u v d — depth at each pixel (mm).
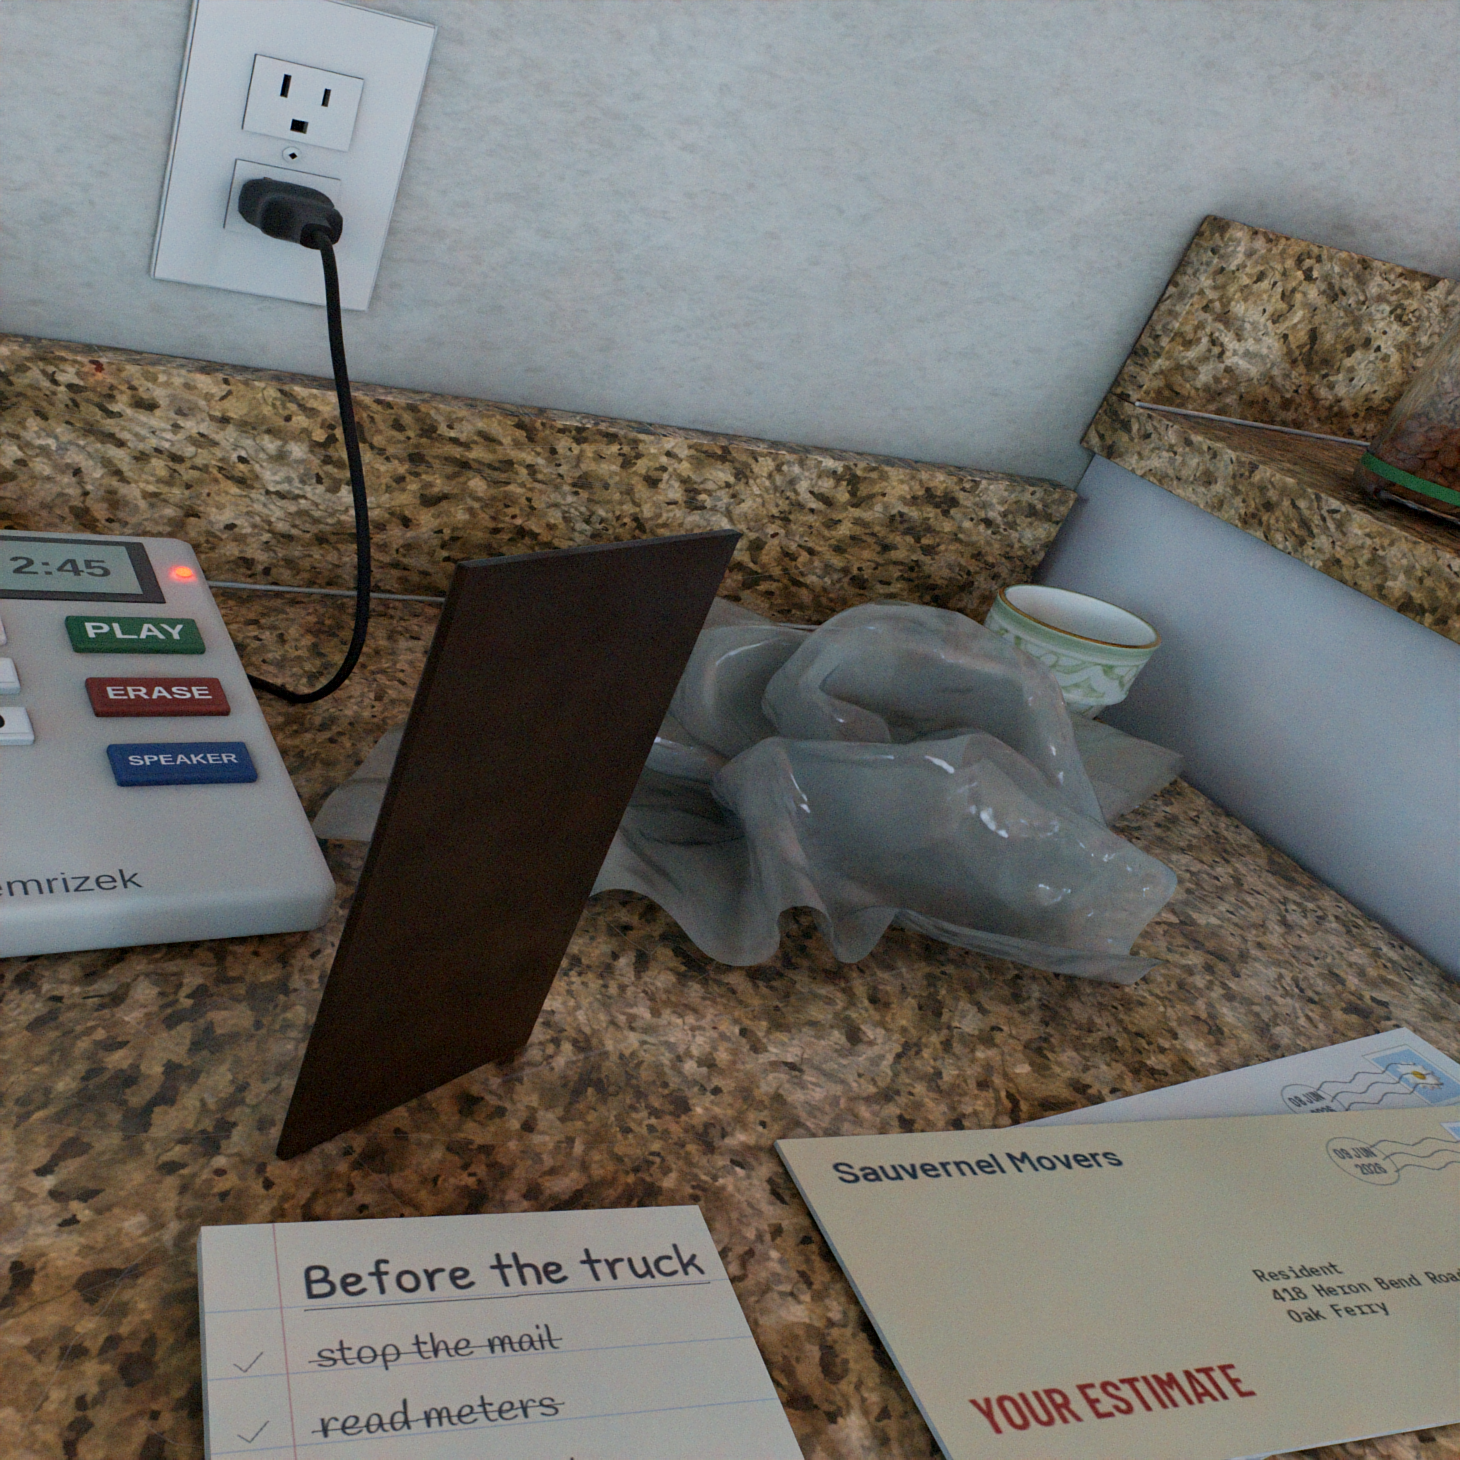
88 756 390
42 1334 271
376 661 561
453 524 607
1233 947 526
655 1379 289
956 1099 405
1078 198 637
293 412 552
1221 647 663
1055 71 594
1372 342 725
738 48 543
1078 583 740
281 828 395
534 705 282
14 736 382
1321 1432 323
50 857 361
